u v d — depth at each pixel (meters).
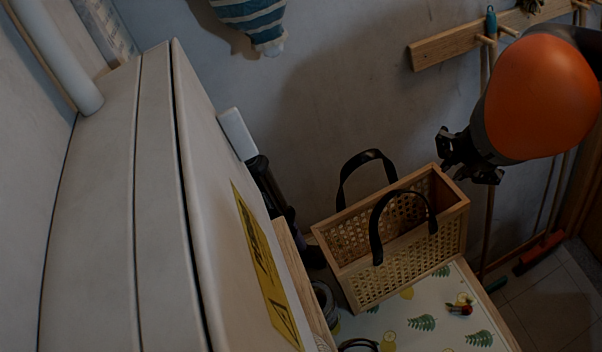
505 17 0.707
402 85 0.773
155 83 0.261
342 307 0.814
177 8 0.552
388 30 0.681
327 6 0.621
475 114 0.449
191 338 0.122
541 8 0.713
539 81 0.299
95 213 0.184
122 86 0.280
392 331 0.740
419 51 0.710
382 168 0.913
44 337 0.138
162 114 0.227
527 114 0.324
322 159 0.840
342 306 0.815
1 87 0.185
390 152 0.887
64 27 0.307
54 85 0.258
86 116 0.266
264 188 0.717
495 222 1.283
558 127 0.306
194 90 0.294
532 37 0.335
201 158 0.214
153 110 0.234
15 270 0.148
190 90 0.275
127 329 0.131
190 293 0.135
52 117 0.240
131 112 0.244
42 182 0.202
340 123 0.791
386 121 0.823
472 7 0.691
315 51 0.671
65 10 0.320
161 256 0.151
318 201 0.921
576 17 0.776
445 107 0.847
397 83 0.766
